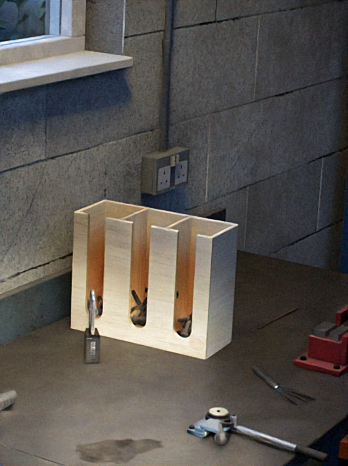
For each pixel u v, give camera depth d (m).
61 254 2.927
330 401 2.530
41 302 2.810
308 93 3.829
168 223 2.803
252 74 3.522
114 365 2.650
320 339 2.685
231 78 3.430
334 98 3.986
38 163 2.796
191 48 3.235
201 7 3.237
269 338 2.835
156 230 2.687
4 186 2.713
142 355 2.708
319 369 2.665
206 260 2.650
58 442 2.305
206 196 3.430
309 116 3.862
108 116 2.984
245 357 2.724
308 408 2.494
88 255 2.783
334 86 3.971
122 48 2.987
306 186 3.933
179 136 3.262
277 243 3.837
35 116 2.755
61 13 2.984
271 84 3.622
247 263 3.329
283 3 3.596
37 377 2.574
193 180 3.360
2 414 2.404
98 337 2.641
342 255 4.099
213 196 3.461
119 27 2.979
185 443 2.325
